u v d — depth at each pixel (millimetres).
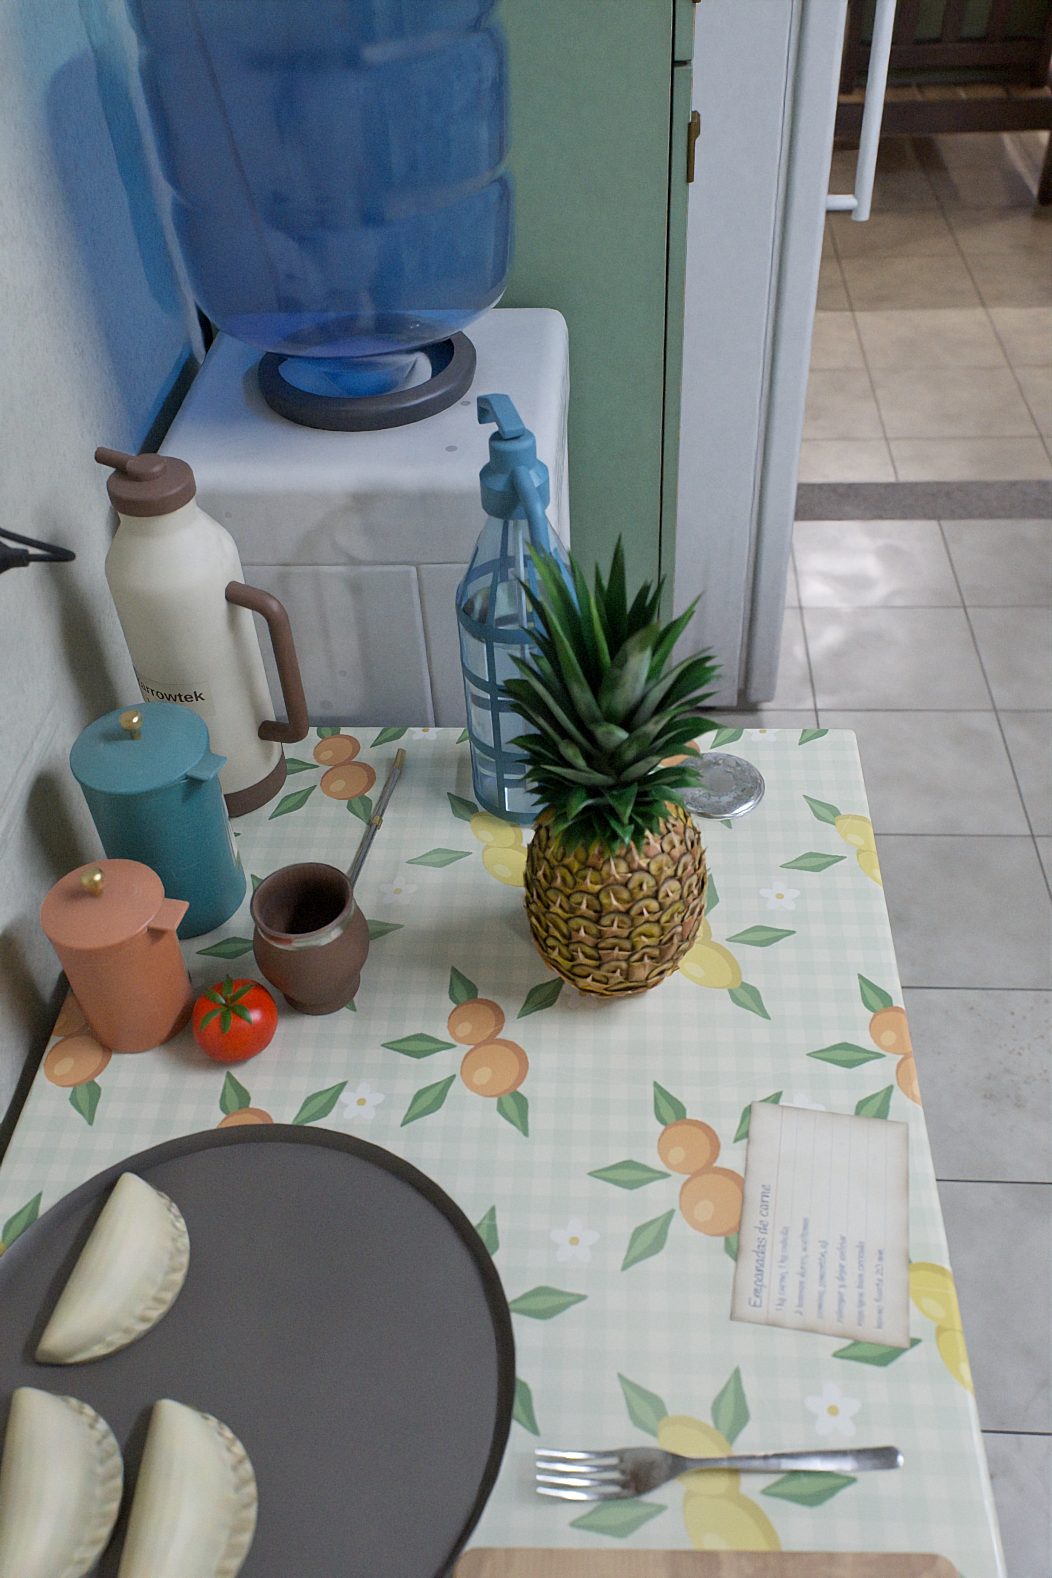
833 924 996
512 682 843
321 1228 833
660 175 1223
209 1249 827
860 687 2365
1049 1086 1759
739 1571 672
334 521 1082
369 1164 864
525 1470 728
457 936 1005
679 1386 757
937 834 2098
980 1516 702
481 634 963
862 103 3767
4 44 929
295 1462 733
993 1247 1602
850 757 1127
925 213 3896
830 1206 832
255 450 1084
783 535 2052
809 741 1144
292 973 908
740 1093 894
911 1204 831
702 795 1092
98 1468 728
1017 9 3644
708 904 1016
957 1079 1773
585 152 1214
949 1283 794
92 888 869
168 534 947
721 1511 709
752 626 2175
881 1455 724
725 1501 713
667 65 1161
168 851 952
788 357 1859
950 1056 1800
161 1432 722
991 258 3648
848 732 1150
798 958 975
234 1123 896
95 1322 774
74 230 1047
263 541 1099
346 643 1166
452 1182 856
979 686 2352
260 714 1066
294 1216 840
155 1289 802
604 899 858
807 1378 757
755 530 2063
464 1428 742
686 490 2010
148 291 1208
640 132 1199
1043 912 1973
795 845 1057
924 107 3754
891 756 2232
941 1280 795
